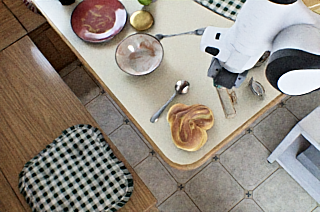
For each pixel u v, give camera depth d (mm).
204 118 1027
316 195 1535
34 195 1290
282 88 640
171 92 1103
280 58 620
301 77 611
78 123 1410
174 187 1726
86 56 1179
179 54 1152
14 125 1430
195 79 1113
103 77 1144
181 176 1743
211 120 1017
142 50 1155
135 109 1092
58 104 1449
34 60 1538
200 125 1010
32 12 1635
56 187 1285
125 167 1318
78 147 1351
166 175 1751
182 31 1184
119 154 1347
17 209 1303
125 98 1109
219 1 1211
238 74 777
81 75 2007
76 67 2029
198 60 1138
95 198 1264
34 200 1289
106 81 1137
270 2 622
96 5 1243
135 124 1076
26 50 1560
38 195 1287
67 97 1458
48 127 1414
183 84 1107
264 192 1683
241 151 1765
